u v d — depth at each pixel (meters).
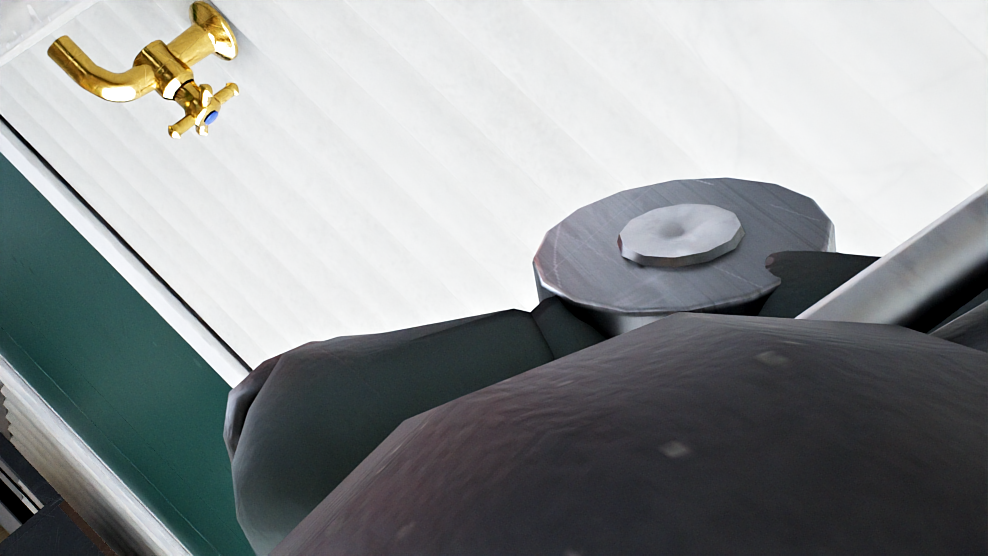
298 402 0.081
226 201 1.500
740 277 0.082
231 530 2.324
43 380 2.584
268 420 0.081
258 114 1.352
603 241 0.088
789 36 0.826
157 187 1.640
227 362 1.772
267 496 0.080
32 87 1.731
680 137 0.918
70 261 2.009
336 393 0.080
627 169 0.983
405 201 1.261
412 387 0.080
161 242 1.714
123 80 1.216
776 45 0.832
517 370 0.081
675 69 0.905
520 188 1.116
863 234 0.883
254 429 0.082
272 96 1.288
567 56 0.977
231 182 1.490
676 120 0.914
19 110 1.805
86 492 3.010
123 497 2.670
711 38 0.847
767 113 0.847
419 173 1.198
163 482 2.440
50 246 2.031
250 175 1.425
